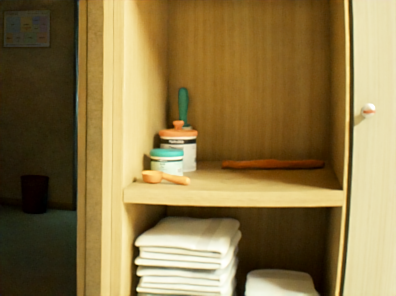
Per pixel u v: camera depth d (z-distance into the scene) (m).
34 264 3.544
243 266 1.675
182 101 1.693
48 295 2.988
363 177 1.157
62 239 4.167
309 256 1.620
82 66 1.899
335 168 1.399
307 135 1.663
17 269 3.429
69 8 5.345
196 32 1.790
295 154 1.667
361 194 1.154
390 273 1.113
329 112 1.650
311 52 1.683
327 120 1.650
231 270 1.384
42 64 5.370
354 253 1.143
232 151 1.723
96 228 1.844
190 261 1.306
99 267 1.828
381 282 1.117
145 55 1.524
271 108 1.702
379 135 1.156
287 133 1.681
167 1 1.804
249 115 1.719
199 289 1.280
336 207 1.307
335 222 1.306
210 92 1.760
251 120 1.716
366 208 1.147
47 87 5.335
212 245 1.296
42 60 5.373
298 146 1.667
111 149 1.325
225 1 1.773
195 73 1.779
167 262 1.314
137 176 1.429
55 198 5.215
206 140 1.749
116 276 1.292
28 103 5.374
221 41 1.765
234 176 1.437
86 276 1.837
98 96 1.885
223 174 1.474
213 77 1.762
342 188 1.189
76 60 5.275
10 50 5.473
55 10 5.382
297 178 1.362
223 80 1.752
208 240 1.333
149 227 1.545
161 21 1.716
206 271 1.309
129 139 1.364
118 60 1.340
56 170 5.238
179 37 1.804
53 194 5.224
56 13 5.376
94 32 1.909
